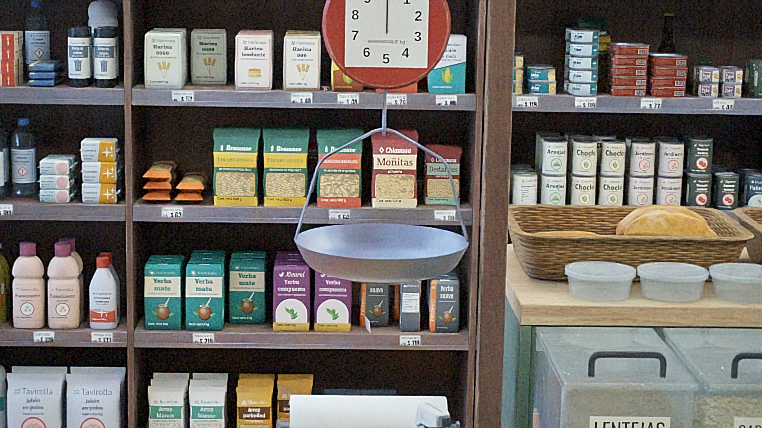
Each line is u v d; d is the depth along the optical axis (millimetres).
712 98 4454
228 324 4621
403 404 2521
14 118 4738
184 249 4833
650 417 2088
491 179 2412
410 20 2356
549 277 2605
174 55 4389
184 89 4407
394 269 2322
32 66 4379
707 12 4755
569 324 2452
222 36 4538
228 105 4395
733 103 4454
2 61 4373
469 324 4551
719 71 4540
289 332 4543
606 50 4670
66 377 4591
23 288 4498
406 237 2568
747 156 4844
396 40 2361
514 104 4432
